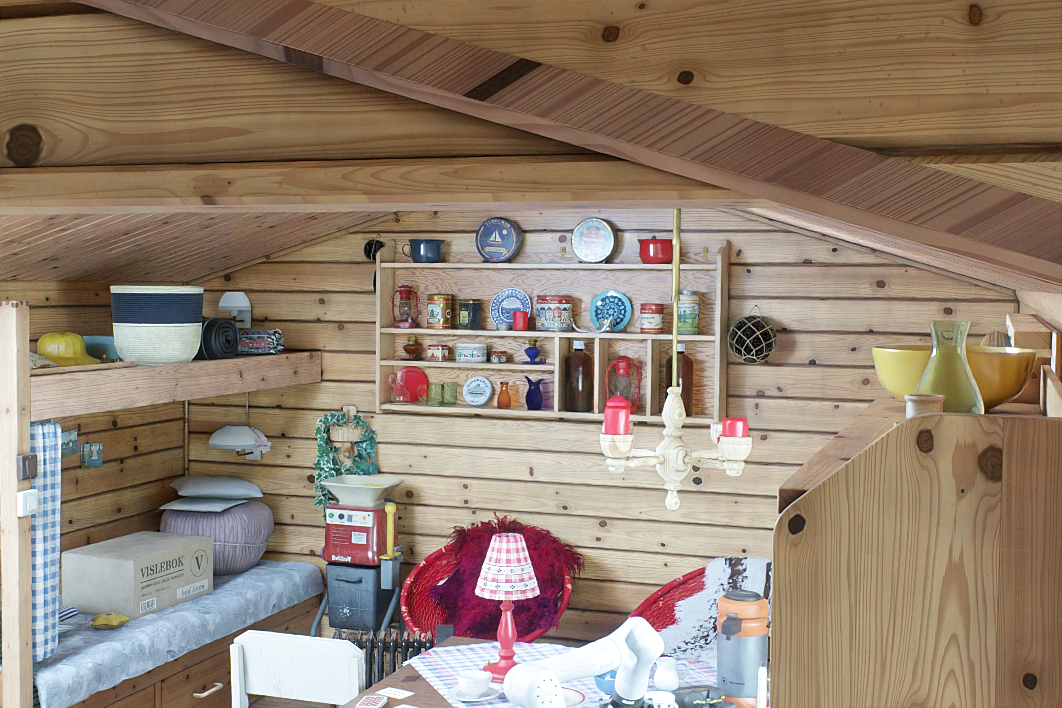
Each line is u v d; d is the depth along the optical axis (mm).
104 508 6006
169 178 1104
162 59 1118
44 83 1159
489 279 6014
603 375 5744
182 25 1081
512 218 5973
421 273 6124
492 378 6032
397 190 1036
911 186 895
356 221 6135
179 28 1085
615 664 2930
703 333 5701
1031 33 866
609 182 980
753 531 5678
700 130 940
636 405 5728
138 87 1127
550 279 5918
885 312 5456
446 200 1028
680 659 3905
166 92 1119
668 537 5803
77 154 1151
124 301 5224
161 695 5173
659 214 5749
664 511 5803
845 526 944
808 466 1094
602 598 5917
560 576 5610
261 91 1089
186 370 5269
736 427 3401
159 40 1118
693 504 5759
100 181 1127
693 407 5731
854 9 903
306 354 6183
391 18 1016
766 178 927
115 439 6068
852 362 5508
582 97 968
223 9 1063
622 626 2990
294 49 1044
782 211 1396
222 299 6320
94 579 5337
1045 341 1795
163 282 6355
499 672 3687
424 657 3908
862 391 5501
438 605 5736
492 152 1025
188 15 1074
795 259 5565
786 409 5607
